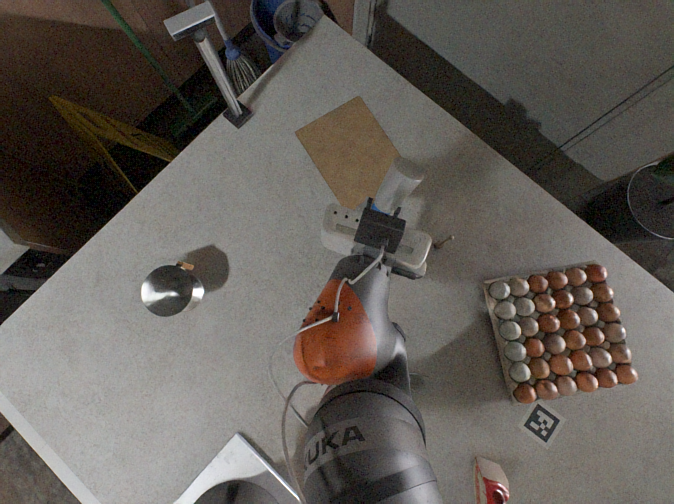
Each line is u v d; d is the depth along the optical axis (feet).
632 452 2.685
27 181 3.908
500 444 2.694
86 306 2.867
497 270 2.918
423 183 3.044
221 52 5.706
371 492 0.996
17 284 3.285
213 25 5.189
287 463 1.074
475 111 4.704
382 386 1.296
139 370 2.784
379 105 3.167
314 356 1.550
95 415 2.728
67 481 2.658
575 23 3.027
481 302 2.874
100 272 2.914
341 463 1.067
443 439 2.700
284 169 3.065
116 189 5.519
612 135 3.528
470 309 2.865
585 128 3.783
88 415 2.728
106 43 4.183
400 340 1.785
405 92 3.189
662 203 4.523
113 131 3.993
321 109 3.160
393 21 4.517
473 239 2.962
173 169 3.065
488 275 2.911
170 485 2.645
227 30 5.458
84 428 2.712
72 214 4.139
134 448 2.688
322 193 3.029
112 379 2.772
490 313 2.737
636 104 3.139
